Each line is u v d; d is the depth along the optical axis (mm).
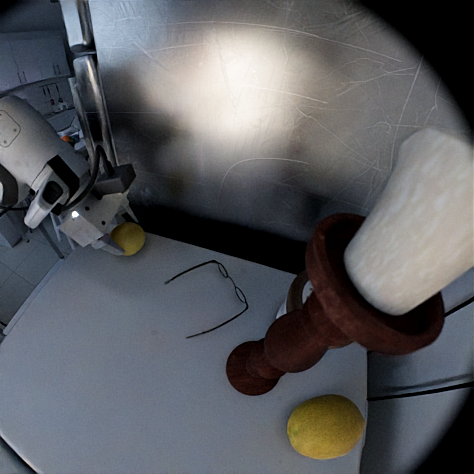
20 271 1469
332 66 137
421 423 148
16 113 166
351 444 119
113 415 201
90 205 261
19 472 136
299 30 123
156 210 428
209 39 162
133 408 209
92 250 381
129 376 236
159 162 333
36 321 281
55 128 2495
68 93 2817
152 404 213
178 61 194
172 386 228
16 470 137
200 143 280
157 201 407
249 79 186
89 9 151
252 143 251
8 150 179
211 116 242
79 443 173
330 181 240
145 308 302
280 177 272
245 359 232
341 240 79
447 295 186
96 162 222
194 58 185
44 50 1798
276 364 131
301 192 274
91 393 217
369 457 199
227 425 194
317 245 70
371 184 211
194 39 166
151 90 236
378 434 211
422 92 105
